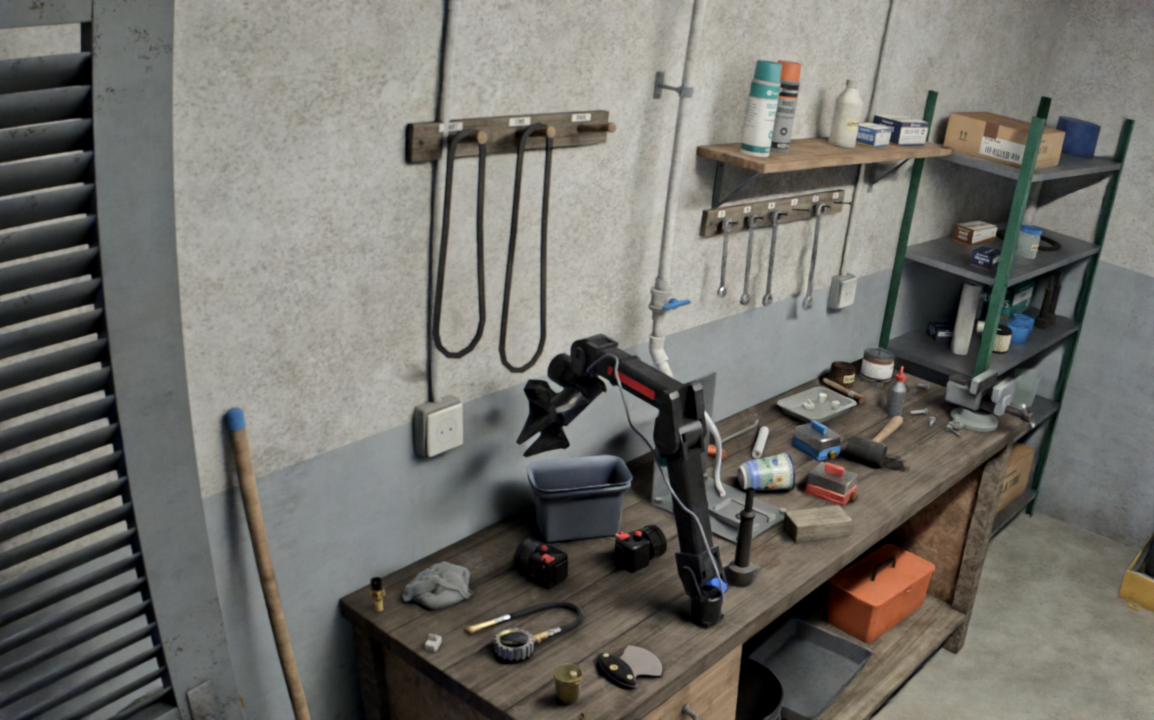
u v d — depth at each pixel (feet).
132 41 2.679
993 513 11.066
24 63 2.351
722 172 7.659
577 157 6.180
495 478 6.545
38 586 3.602
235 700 4.056
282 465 4.847
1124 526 15.058
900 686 10.972
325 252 4.669
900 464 8.992
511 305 6.132
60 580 3.711
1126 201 13.486
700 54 6.878
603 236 6.711
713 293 8.197
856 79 8.933
